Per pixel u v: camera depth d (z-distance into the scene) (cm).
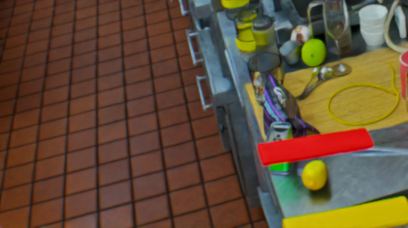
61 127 331.6
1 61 394.0
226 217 270.6
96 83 364.0
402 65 163.7
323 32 196.6
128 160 305.9
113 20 424.7
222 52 228.5
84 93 356.3
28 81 371.8
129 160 306.0
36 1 461.2
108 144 317.1
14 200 287.2
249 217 269.8
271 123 155.9
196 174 294.3
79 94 355.8
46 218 276.4
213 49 260.6
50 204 283.7
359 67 182.1
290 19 196.5
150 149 311.5
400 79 175.6
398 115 163.0
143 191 287.2
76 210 279.6
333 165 150.4
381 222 94.1
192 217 271.9
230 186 286.1
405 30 192.0
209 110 334.0
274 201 150.9
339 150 108.2
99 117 336.4
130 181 293.5
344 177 146.7
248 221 267.8
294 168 150.6
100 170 301.2
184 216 272.7
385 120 161.9
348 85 175.5
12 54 399.8
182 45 390.1
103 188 290.6
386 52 187.1
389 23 187.9
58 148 317.2
